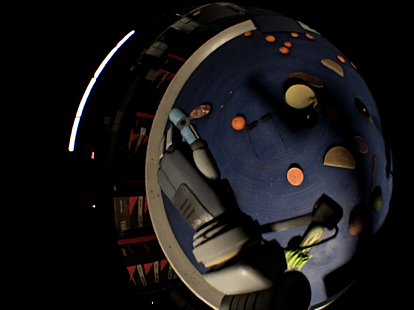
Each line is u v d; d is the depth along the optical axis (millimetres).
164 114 1197
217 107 801
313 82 421
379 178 227
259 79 624
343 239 317
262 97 610
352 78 258
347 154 335
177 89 1152
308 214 91
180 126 134
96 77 7063
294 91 347
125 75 2351
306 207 450
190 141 132
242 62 710
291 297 62
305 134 474
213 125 804
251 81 657
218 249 92
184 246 875
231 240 94
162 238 906
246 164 641
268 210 550
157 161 1194
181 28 787
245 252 96
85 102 7606
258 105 623
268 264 86
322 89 406
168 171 125
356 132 316
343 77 304
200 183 117
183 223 895
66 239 2620
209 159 127
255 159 614
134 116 2244
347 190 344
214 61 901
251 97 651
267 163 576
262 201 573
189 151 130
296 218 96
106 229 3208
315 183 438
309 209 441
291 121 514
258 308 62
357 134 313
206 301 547
